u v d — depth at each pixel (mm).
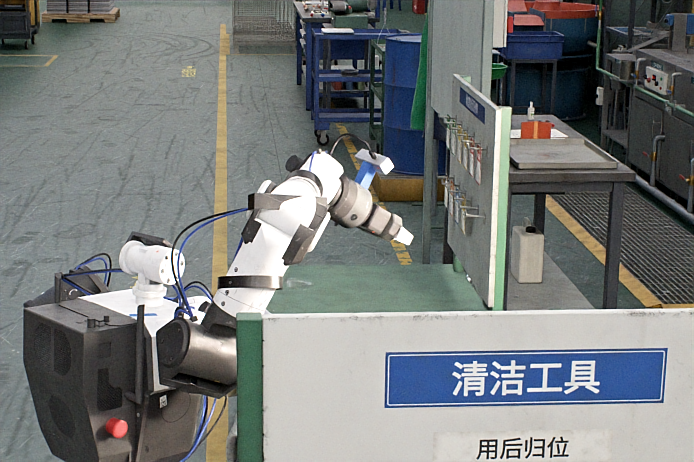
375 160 2681
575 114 12239
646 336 1638
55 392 2464
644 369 1647
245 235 2338
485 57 5530
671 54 9178
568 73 12077
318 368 1614
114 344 2408
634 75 9340
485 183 3592
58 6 20409
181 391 2500
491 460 1661
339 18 11708
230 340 2391
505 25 5677
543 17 11639
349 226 2684
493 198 3501
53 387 2462
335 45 12546
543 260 6832
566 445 1664
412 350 1618
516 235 6449
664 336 1639
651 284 7135
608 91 10382
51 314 2464
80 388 2385
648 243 7912
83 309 2502
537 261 6401
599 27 10330
